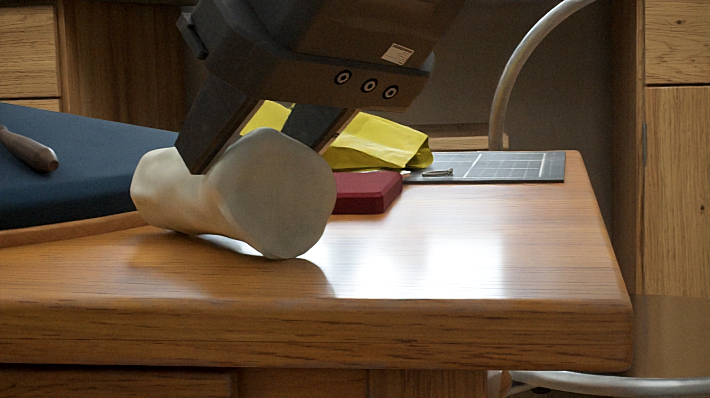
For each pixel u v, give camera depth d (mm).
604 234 566
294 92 482
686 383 1157
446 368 439
